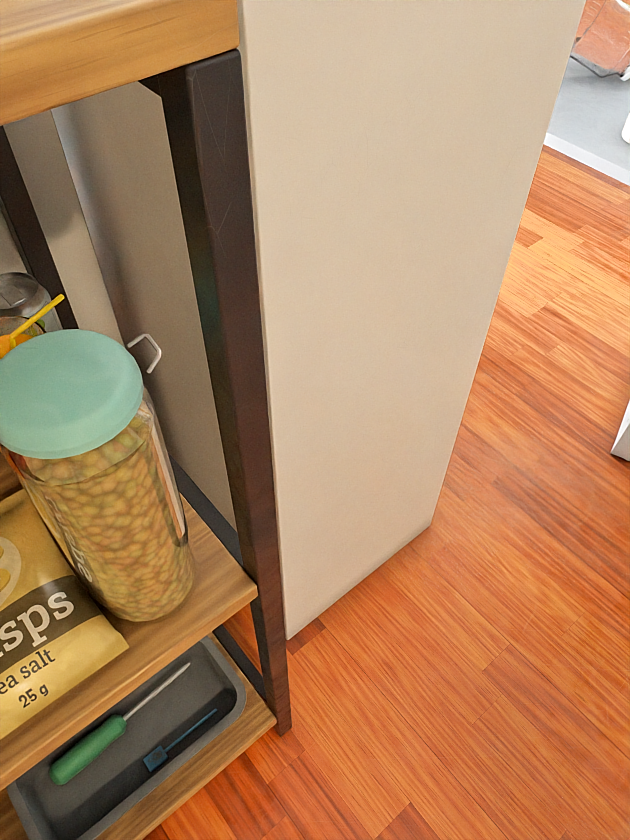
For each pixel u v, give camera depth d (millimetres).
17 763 422
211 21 198
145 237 576
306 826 827
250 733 794
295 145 384
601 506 1122
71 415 306
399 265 538
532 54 479
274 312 468
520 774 864
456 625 990
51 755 766
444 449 902
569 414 1250
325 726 901
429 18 391
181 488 578
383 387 659
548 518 1107
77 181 647
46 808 740
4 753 426
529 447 1200
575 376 1311
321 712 912
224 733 794
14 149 536
